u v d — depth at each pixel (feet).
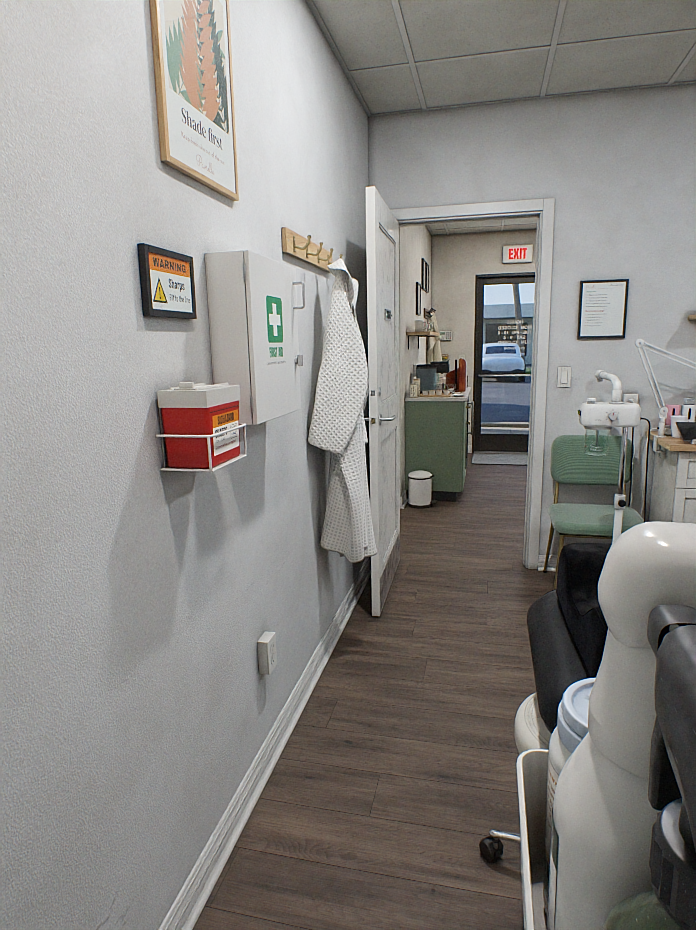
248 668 5.698
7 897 2.777
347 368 7.305
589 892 0.742
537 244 10.399
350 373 7.322
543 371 10.652
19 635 2.834
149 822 4.012
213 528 4.880
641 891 0.690
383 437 9.509
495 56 8.332
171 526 4.218
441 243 22.308
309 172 7.180
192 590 4.550
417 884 4.796
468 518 14.856
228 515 5.162
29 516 2.882
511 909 4.553
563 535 9.617
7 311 2.711
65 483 3.128
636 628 0.690
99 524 3.418
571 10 7.162
